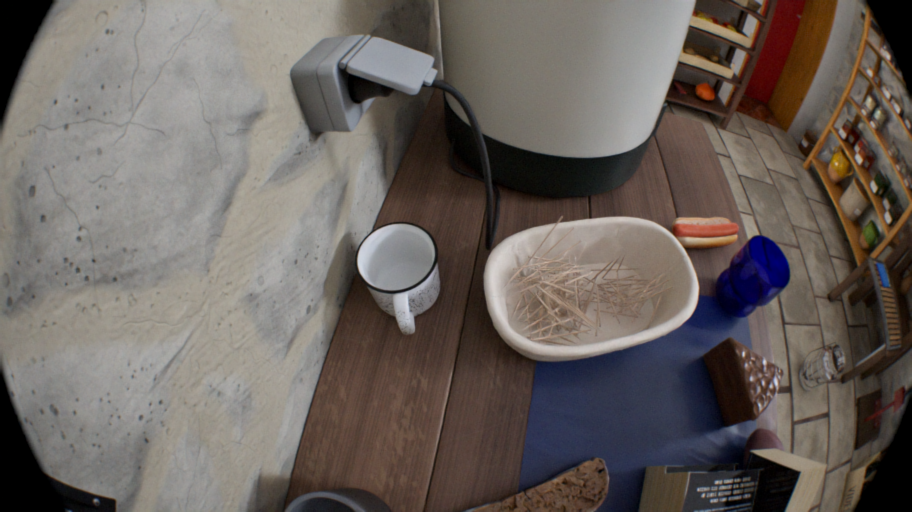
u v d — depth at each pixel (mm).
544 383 367
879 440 538
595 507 268
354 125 301
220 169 199
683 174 549
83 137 87
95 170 100
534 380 370
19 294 51
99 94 90
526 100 381
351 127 296
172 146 152
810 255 1397
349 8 309
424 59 281
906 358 547
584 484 288
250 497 232
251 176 233
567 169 449
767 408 310
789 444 863
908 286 617
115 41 87
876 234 1049
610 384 361
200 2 134
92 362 100
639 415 336
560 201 515
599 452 318
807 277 1319
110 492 83
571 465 313
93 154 97
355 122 302
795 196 1667
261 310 266
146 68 116
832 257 1379
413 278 443
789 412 950
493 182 540
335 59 248
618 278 427
